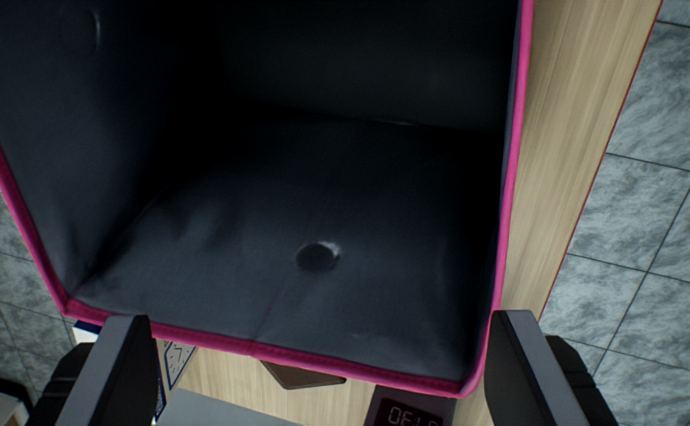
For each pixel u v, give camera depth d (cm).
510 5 49.4
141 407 12.3
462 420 86.6
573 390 11.3
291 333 41.8
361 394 89.4
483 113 55.9
